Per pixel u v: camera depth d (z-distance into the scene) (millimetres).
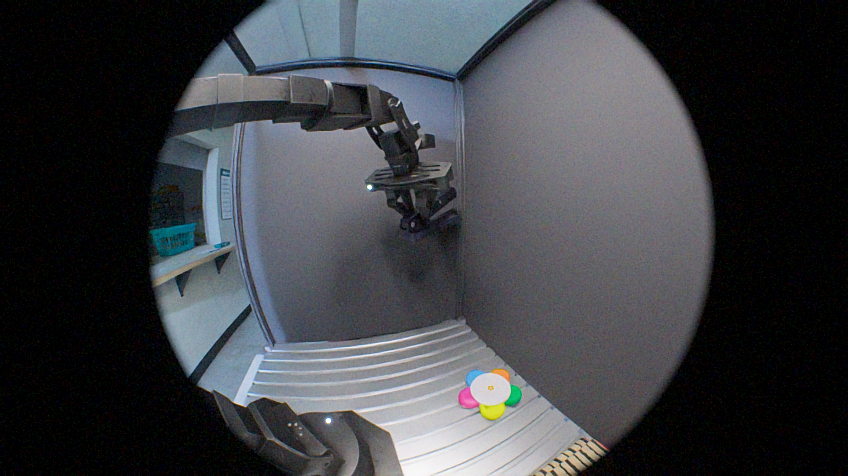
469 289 492
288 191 329
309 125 147
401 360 370
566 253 224
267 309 332
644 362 88
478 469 114
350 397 253
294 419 99
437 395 279
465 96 417
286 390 217
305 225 355
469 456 139
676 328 64
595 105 143
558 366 213
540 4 122
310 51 761
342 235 391
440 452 155
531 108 244
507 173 328
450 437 177
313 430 119
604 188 162
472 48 935
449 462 131
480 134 389
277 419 79
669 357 60
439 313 521
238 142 242
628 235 137
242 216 288
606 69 107
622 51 74
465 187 468
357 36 747
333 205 375
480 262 438
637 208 124
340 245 393
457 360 367
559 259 236
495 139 345
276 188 316
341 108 140
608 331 149
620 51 76
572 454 87
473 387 264
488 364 344
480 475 103
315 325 387
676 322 66
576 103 168
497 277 379
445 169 252
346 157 368
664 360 64
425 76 398
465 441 173
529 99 242
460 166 455
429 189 285
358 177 386
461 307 524
